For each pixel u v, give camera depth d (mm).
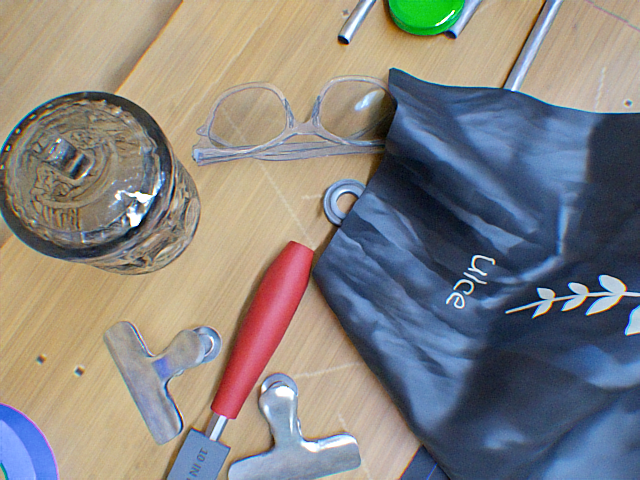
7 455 289
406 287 324
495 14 368
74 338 326
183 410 316
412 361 296
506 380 283
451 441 277
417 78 359
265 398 291
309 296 329
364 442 311
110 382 320
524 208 315
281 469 303
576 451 301
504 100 343
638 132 327
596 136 343
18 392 320
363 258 322
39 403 319
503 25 367
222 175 347
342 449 304
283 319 304
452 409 291
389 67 361
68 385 320
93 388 320
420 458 306
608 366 262
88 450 312
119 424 315
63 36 318
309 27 369
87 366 323
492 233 313
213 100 358
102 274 334
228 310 328
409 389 289
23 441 293
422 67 361
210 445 299
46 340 326
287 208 342
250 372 299
